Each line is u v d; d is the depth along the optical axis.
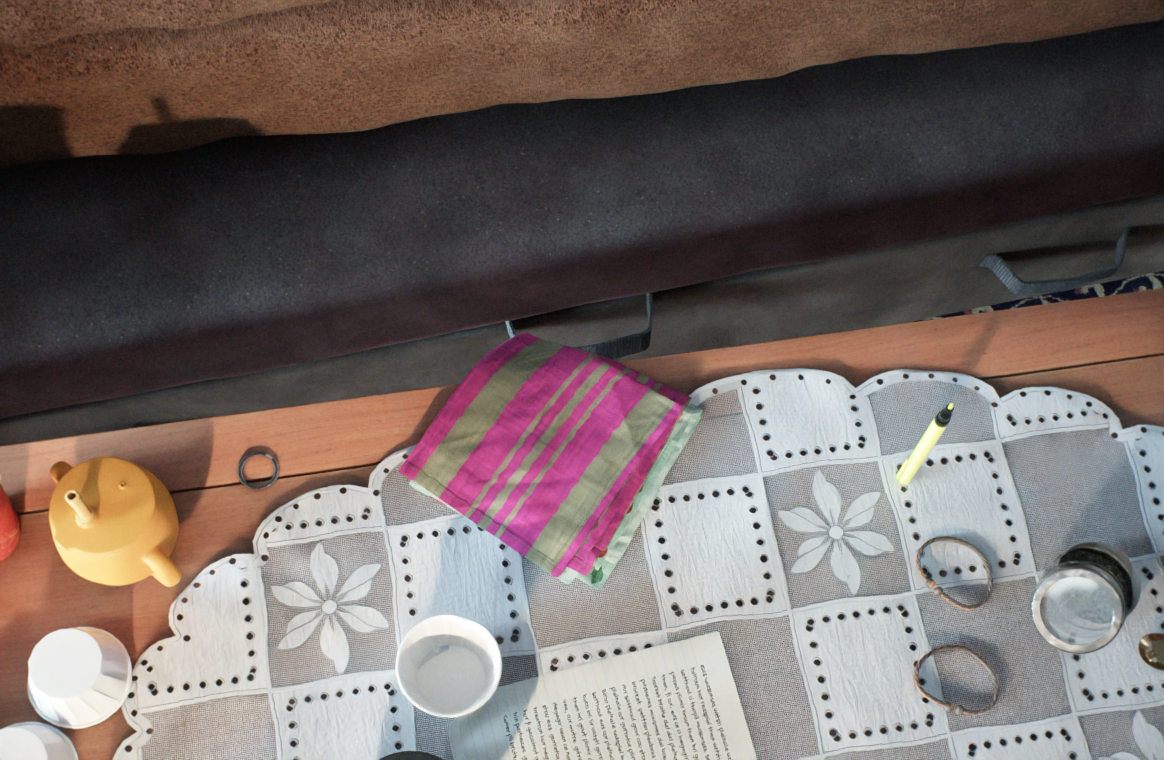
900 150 1.481
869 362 1.258
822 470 1.225
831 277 1.630
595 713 1.149
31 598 1.164
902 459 1.228
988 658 1.175
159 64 1.254
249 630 1.159
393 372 1.595
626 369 1.239
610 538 1.187
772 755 1.146
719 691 1.157
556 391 1.226
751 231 1.473
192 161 1.441
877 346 1.264
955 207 1.519
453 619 1.131
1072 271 1.765
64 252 1.405
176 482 1.199
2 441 1.534
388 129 1.462
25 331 1.383
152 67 1.255
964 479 1.225
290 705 1.141
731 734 1.146
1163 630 1.189
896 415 1.244
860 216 1.491
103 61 1.249
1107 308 1.284
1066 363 1.265
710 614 1.176
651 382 1.235
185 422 1.217
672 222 1.451
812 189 1.466
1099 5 1.429
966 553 1.203
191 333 1.405
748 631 1.178
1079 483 1.227
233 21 1.248
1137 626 1.189
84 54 1.245
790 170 1.468
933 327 1.272
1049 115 1.499
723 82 1.444
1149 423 1.250
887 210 1.492
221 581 1.171
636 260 1.467
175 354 1.425
